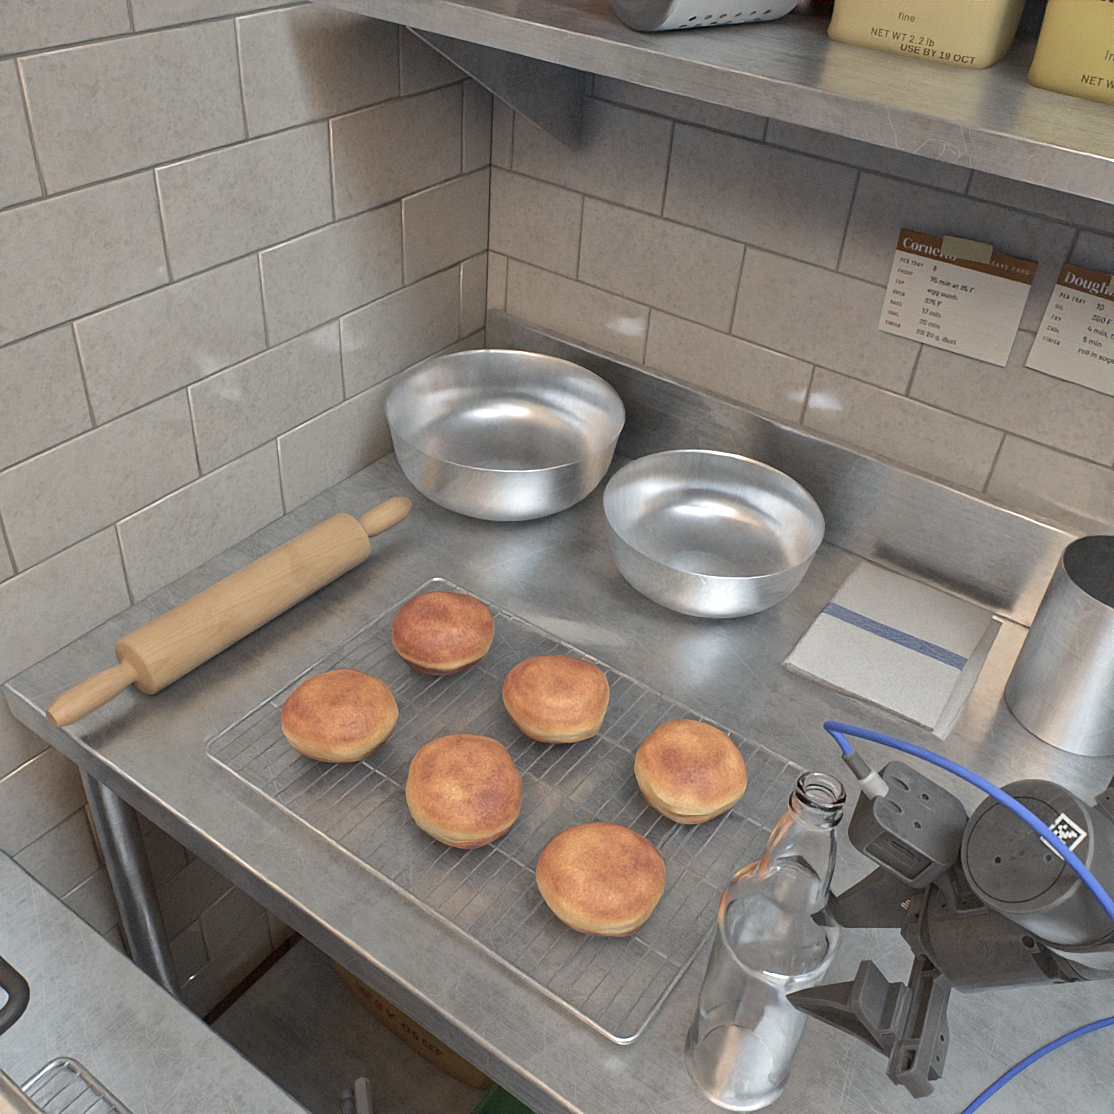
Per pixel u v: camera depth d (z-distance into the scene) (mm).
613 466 1325
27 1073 750
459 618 985
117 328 957
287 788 907
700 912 820
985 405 1079
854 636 1084
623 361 1282
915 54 801
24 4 784
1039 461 1074
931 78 760
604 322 1302
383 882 842
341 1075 1403
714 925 812
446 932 811
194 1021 787
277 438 1182
